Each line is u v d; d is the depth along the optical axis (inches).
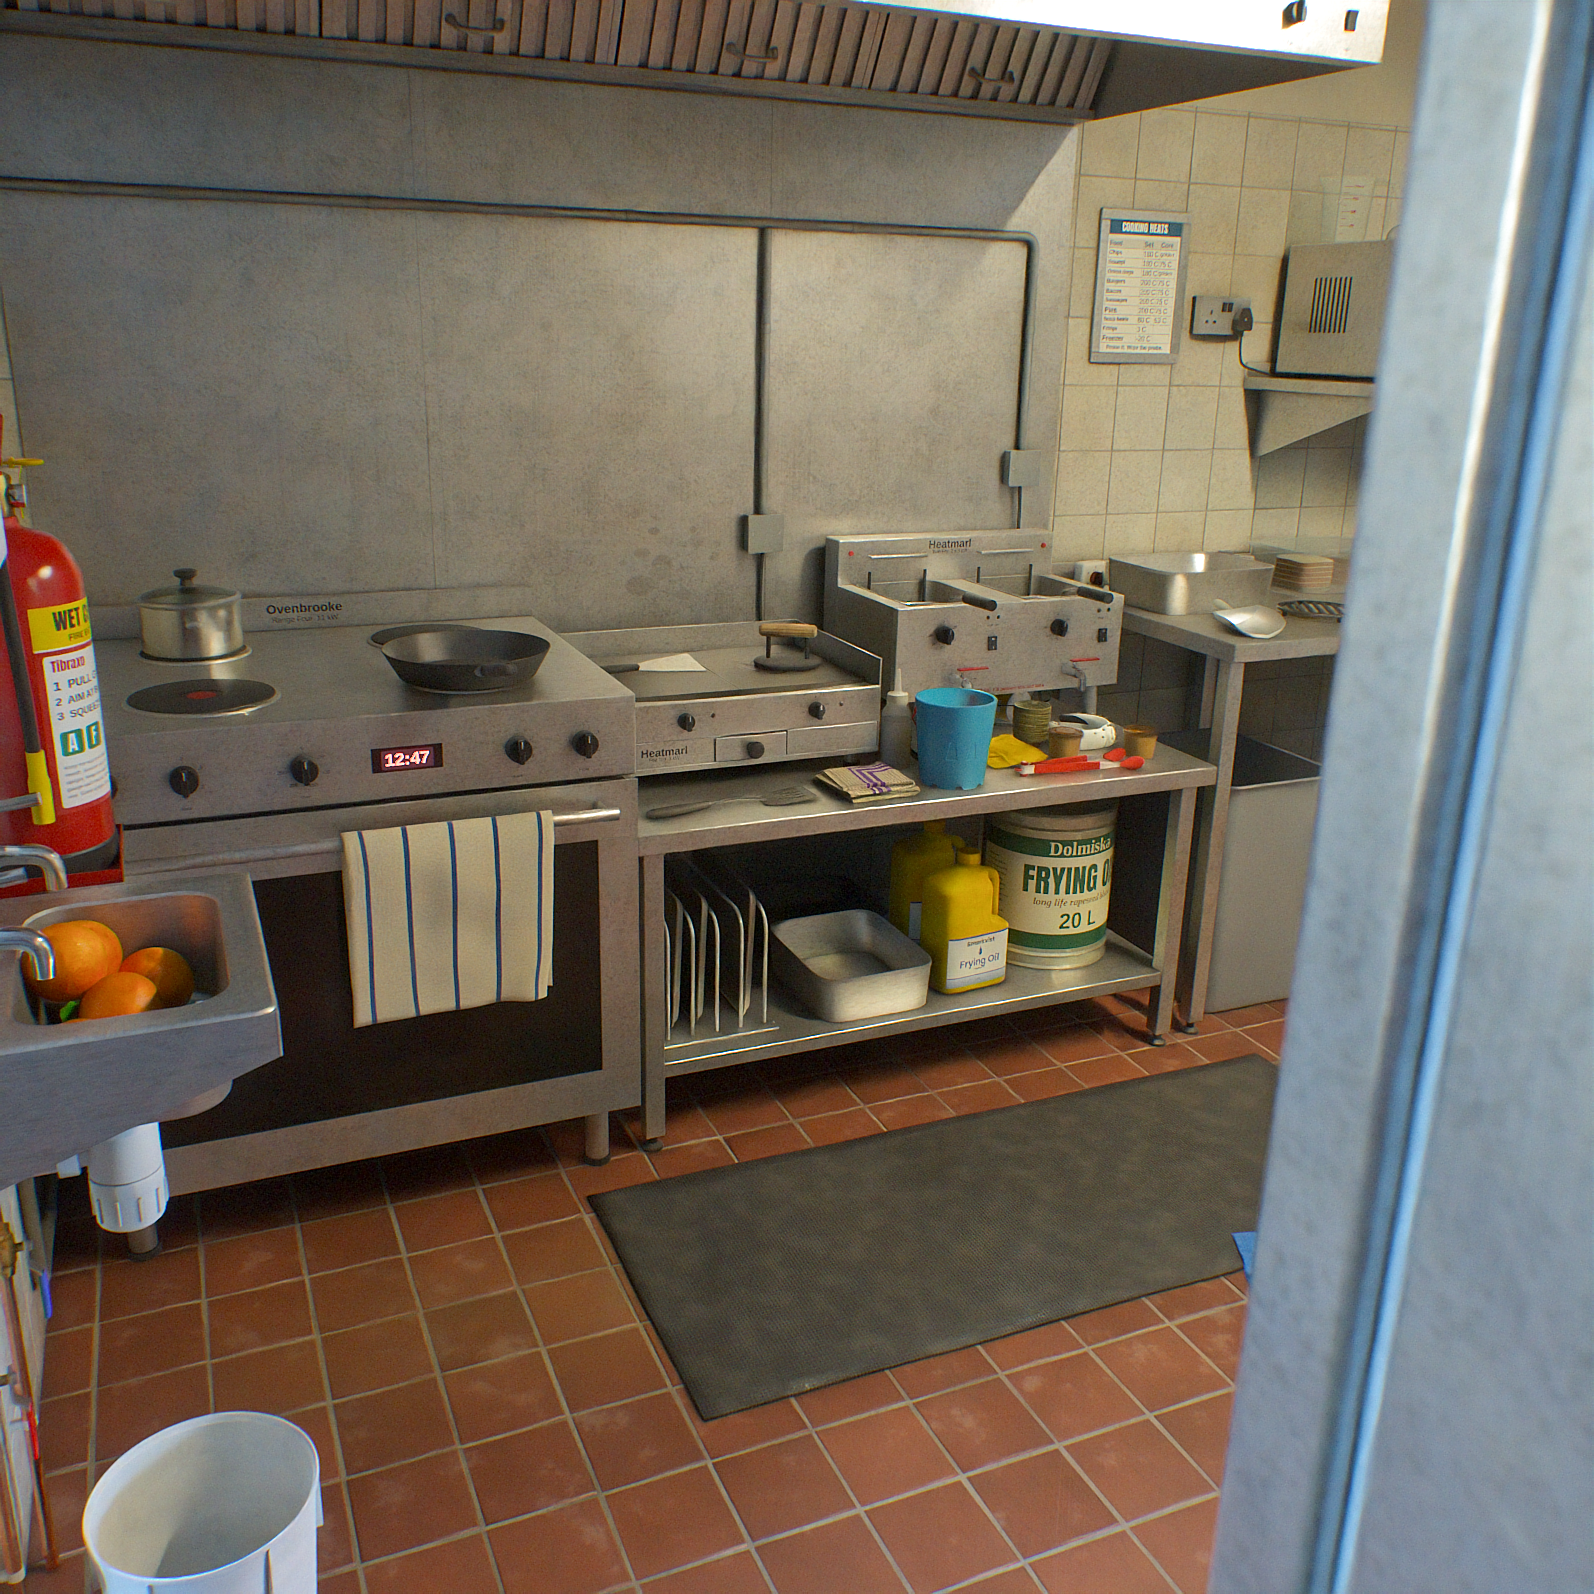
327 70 103.16
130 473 105.51
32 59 96.15
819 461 126.73
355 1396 82.92
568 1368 85.46
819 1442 80.27
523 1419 81.36
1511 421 12.96
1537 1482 13.50
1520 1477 13.68
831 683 113.12
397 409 111.58
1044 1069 121.45
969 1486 77.45
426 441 113.11
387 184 106.81
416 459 113.20
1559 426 12.19
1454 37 12.83
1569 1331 13.00
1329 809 15.19
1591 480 11.96
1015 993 118.81
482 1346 87.09
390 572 114.88
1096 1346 88.37
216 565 109.62
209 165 101.94
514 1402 82.62
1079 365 134.50
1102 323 133.99
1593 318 11.80
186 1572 67.33
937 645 118.90
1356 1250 15.58
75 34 96.22
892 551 127.55
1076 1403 83.53
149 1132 61.13
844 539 125.82
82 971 58.75
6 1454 68.84
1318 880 15.44
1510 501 13.24
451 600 115.23
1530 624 12.63
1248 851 127.04
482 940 91.30
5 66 95.68
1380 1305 15.89
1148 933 137.62
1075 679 125.40
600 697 93.31
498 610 116.96
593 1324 89.24
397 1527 73.89
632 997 99.92
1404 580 13.96
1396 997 14.68
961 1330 89.04
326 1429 80.32
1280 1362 16.80
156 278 102.63
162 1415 81.06
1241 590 128.84
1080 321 133.22
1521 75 12.26
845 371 125.30
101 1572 59.26
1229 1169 106.89
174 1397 82.43
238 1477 67.31
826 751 111.99
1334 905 15.26
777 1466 78.41
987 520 135.14
